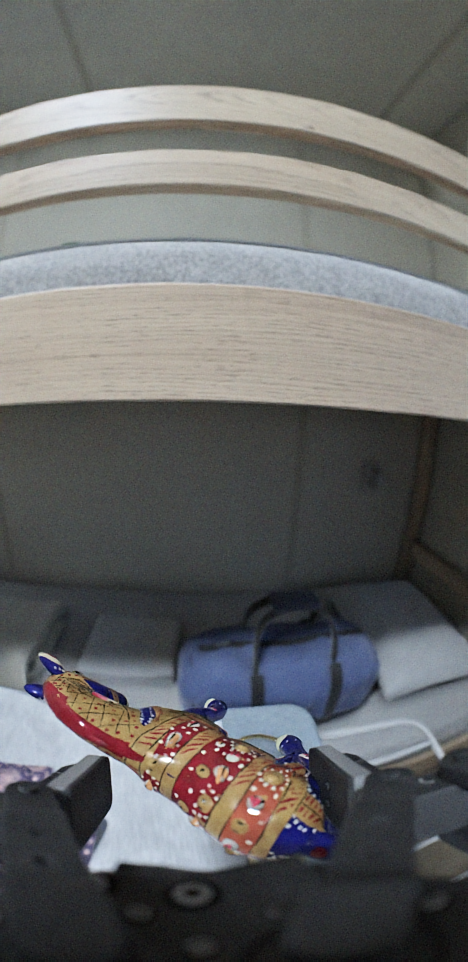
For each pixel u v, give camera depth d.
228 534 1.257
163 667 0.797
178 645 0.935
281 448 1.192
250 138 0.882
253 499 1.230
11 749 0.190
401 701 0.655
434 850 0.349
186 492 1.206
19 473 1.145
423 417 1.192
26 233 0.924
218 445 1.174
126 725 0.086
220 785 0.064
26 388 0.270
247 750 0.081
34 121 0.191
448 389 0.297
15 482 1.152
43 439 1.123
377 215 0.254
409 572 1.329
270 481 1.218
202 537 1.253
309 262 0.282
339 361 0.284
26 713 0.237
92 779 0.063
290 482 1.224
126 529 1.225
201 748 0.080
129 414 1.127
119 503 1.200
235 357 0.278
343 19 0.264
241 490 1.219
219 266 0.279
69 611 1.041
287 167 0.233
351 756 0.073
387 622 0.852
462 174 0.230
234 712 0.276
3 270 0.259
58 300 0.254
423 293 0.293
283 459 1.202
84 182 0.224
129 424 1.135
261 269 0.282
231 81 0.656
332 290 0.290
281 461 1.203
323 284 0.288
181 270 0.277
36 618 0.865
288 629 0.709
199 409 1.140
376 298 0.293
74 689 0.096
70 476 1.163
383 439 1.210
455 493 1.062
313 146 0.898
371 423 1.192
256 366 0.281
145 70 0.573
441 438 1.150
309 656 0.610
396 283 0.290
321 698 0.556
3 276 0.261
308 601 0.611
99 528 1.218
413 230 0.264
